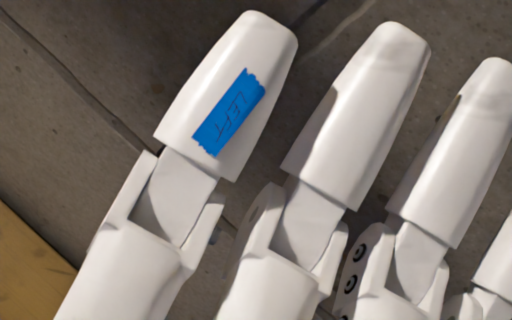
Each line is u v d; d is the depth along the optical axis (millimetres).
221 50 96
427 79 203
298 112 245
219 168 95
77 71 306
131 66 280
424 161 111
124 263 87
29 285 455
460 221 109
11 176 439
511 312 110
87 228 427
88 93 314
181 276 91
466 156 108
